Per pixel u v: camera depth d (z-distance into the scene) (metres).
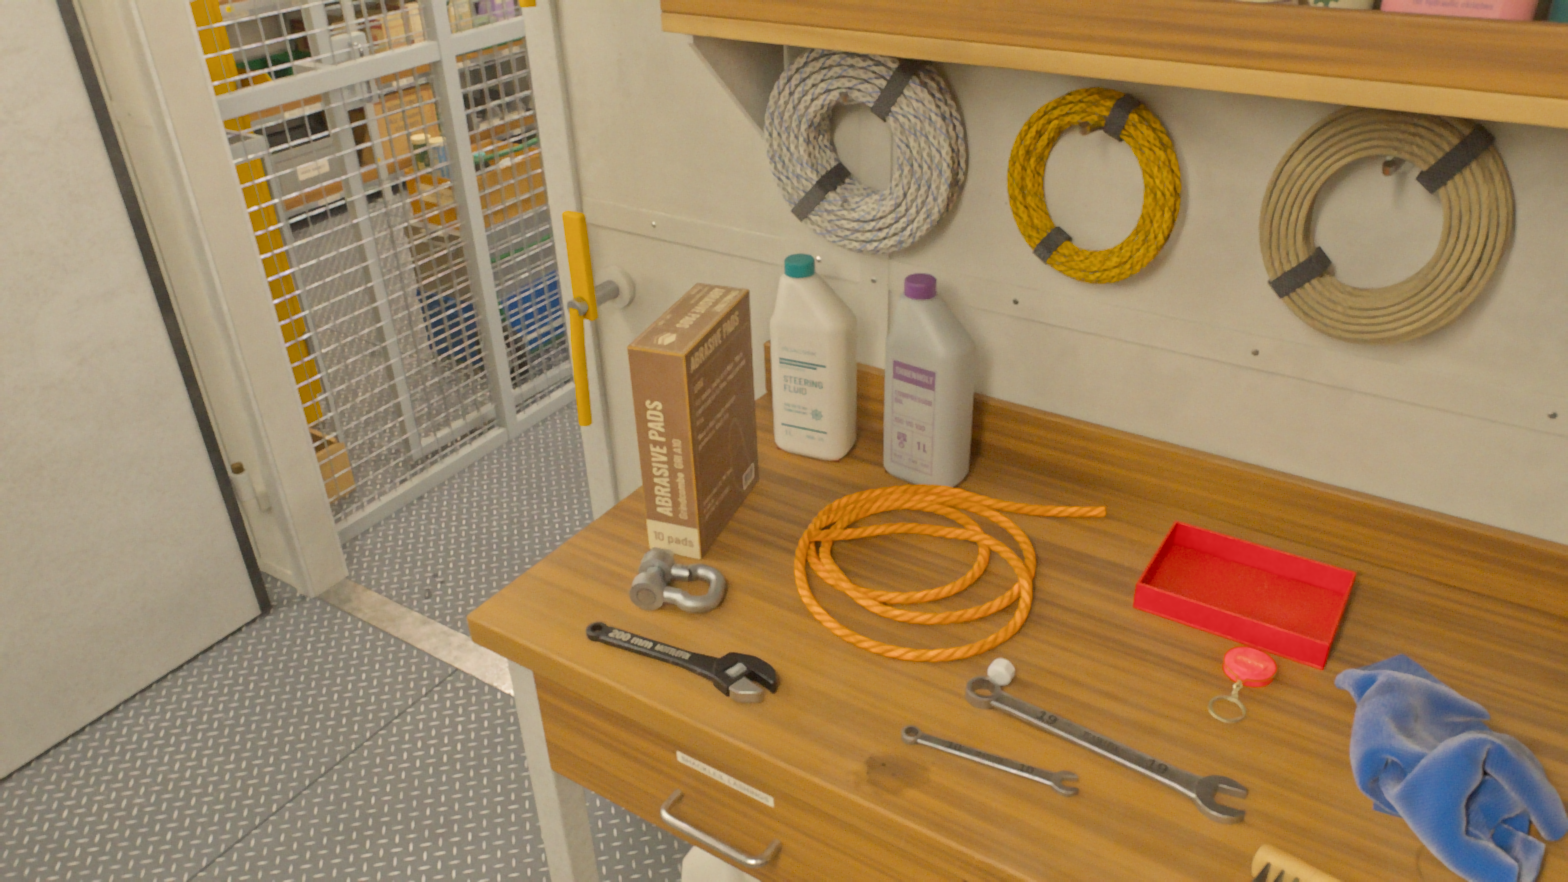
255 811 2.038
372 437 3.159
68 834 2.008
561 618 1.116
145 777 2.116
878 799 0.910
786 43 1.044
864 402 1.411
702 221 1.449
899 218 1.221
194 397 2.228
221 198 2.134
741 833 1.058
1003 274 1.249
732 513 1.250
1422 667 1.014
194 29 2.012
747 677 1.021
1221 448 1.199
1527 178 0.942
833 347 1.260
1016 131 1.168
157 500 2.225
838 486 1.298
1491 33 0.750
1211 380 1.171
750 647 1.070
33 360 1.967
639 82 1.408
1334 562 1.148
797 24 1.030
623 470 1.761
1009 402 1.306
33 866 1.951
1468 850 0.802
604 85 1.440
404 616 2.490
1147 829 0.876
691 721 0.992
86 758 2.162
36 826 2.026
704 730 0.985
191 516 2.295
